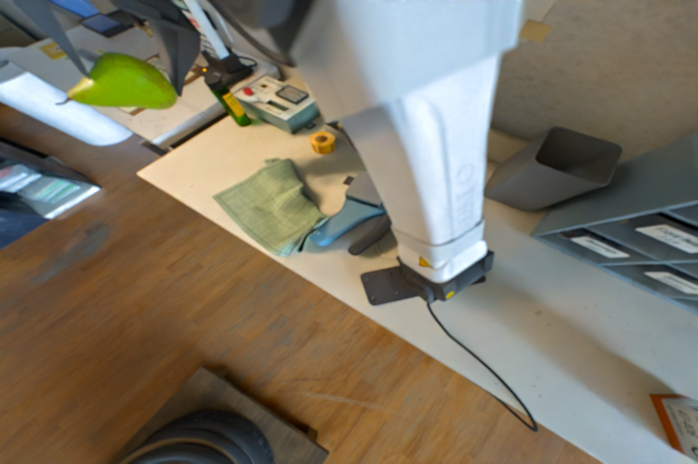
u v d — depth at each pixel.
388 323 0.293
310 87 0.079
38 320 1.094
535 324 0.294
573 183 0.257
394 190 0.111
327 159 0.393
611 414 0.258
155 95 0.209
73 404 0.969
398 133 0.072
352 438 0.931
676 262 0.236
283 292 1.151
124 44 0.511
